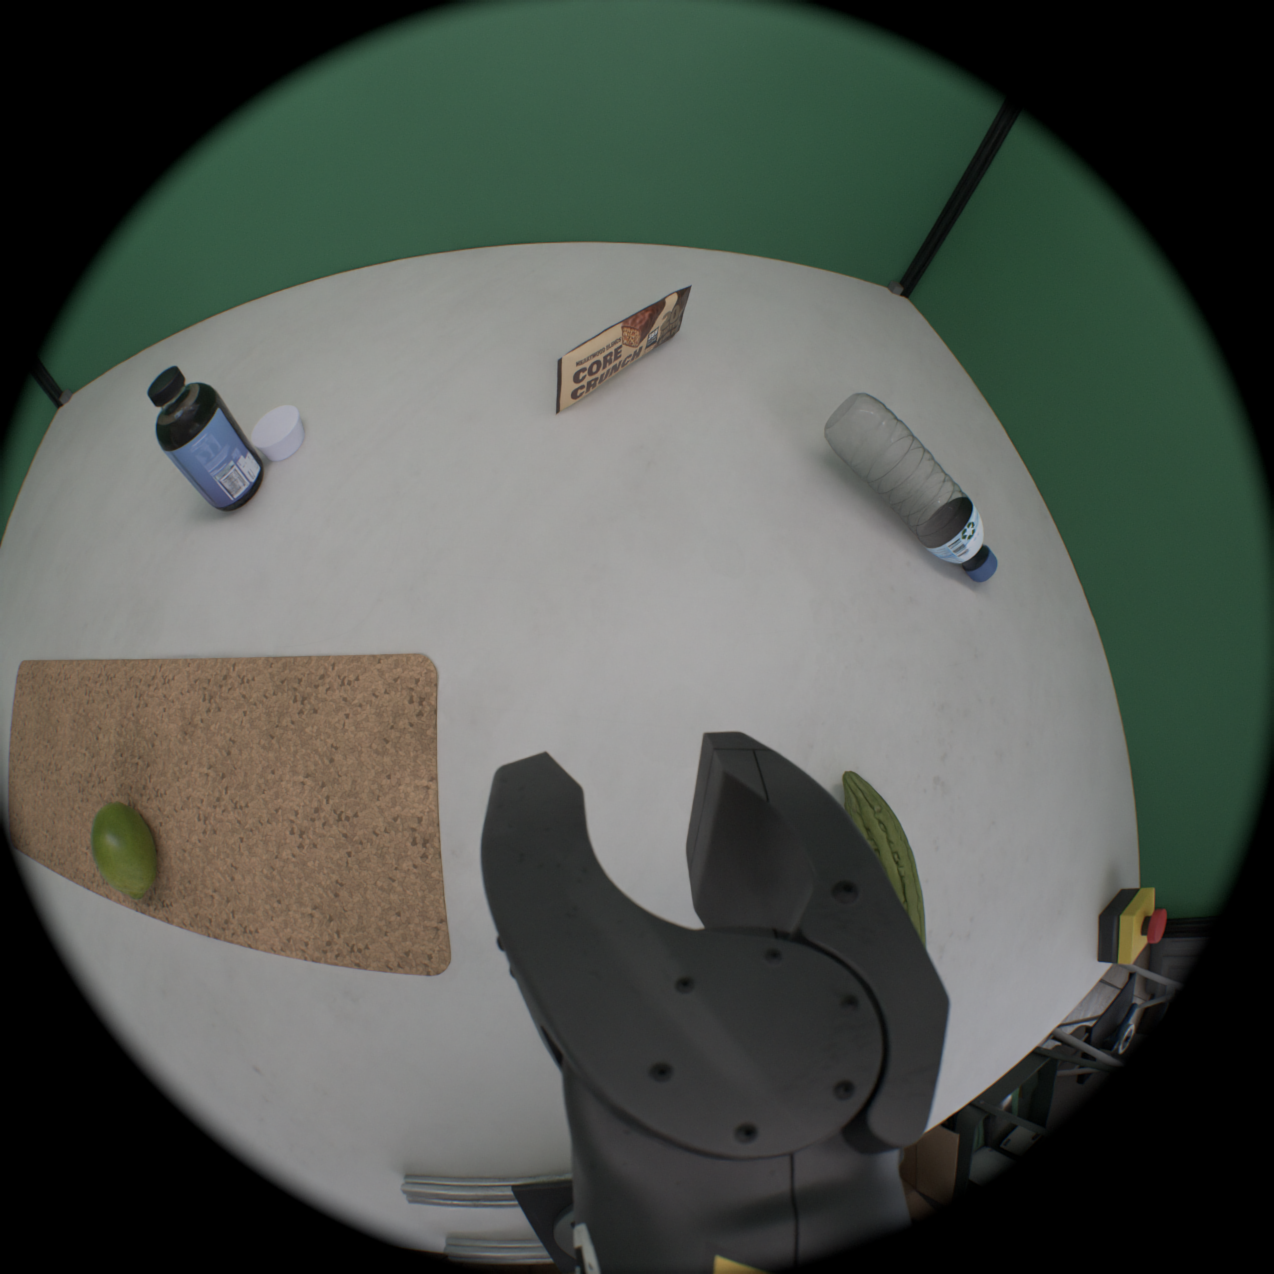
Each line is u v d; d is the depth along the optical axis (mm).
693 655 320
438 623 302
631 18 187
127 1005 142
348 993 210
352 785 256
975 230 402
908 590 368
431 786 265
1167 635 302
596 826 275
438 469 342
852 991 61
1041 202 270
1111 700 379
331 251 395
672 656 318
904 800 306
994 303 437
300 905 223
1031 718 348
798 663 330
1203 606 247
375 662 284
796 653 332
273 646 278
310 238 363
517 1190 151
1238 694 197
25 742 184
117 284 238
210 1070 149
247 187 249
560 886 84
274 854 230
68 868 167
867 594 359
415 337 393
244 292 385
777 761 128
